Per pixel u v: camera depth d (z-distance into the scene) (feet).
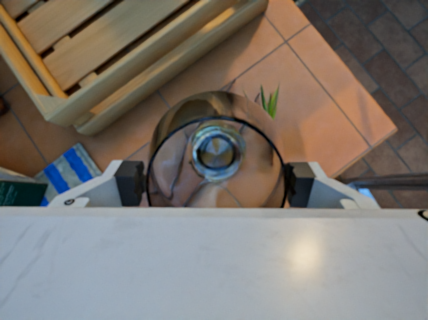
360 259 0.216
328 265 0.210
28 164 1.290
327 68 1.259
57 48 1.307
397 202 3.992
